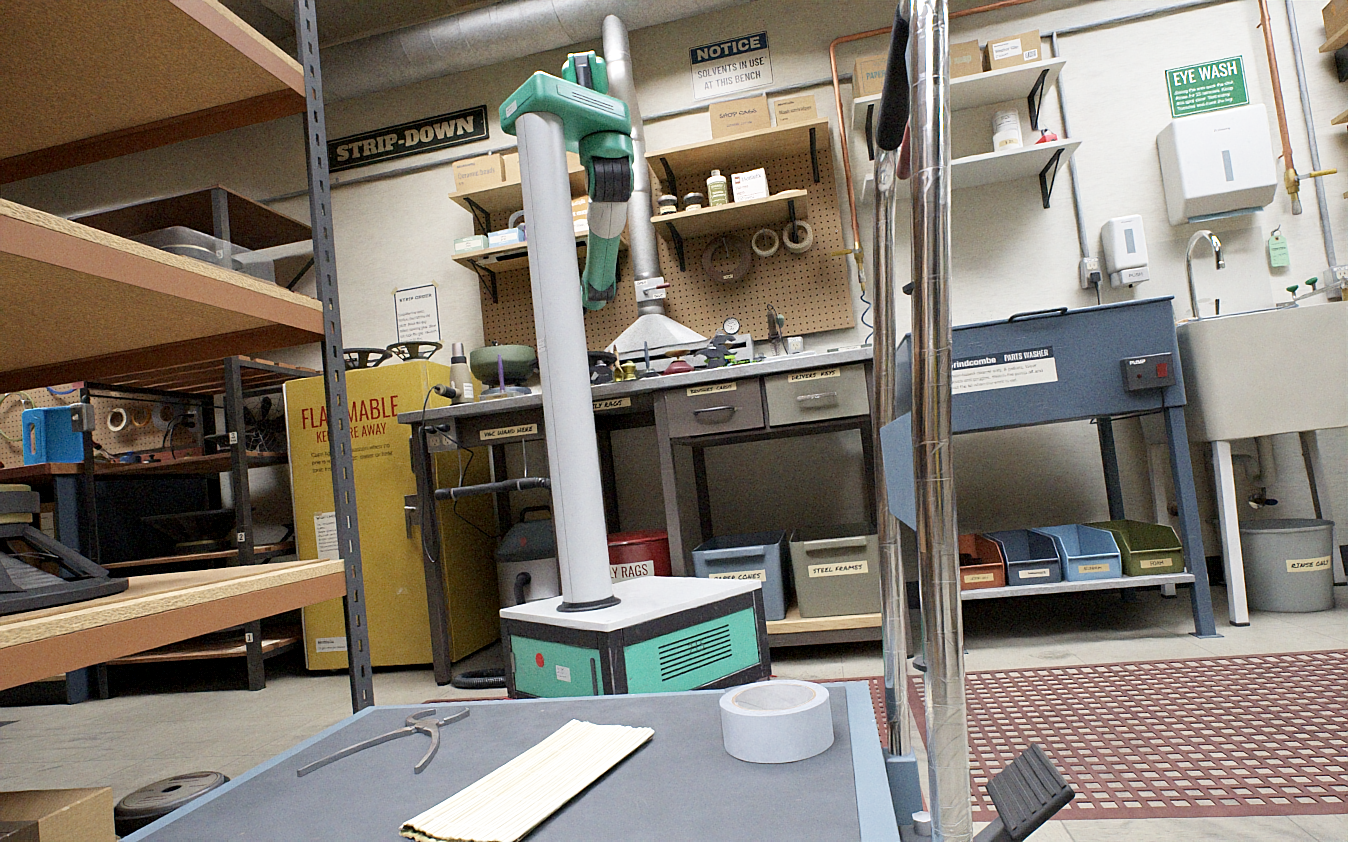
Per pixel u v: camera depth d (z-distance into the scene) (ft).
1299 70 8.003
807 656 7.083
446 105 10.185
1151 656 5.829
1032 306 8.542
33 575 2.610
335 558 8.483
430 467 7.722
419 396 8.335
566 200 5.716
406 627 8.270
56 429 9.138
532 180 5.640
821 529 8.340
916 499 1.571
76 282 2.787
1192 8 8.302
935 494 1.531
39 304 2.991
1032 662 6.045
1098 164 8.448
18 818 2.263
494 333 9.804
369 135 10.371
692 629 5.359
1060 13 8.589
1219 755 3.983
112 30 3.156
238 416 8.365
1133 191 8.362
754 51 9.311
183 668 9.961
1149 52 8.378
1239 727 4.290
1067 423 8.421
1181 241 8.233
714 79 9.405
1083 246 8.394
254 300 3.119
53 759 6.361
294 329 3.712
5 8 2.953
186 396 10.186
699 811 1.893
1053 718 4.787
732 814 1.855
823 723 2.207
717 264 9.221
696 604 5.399
